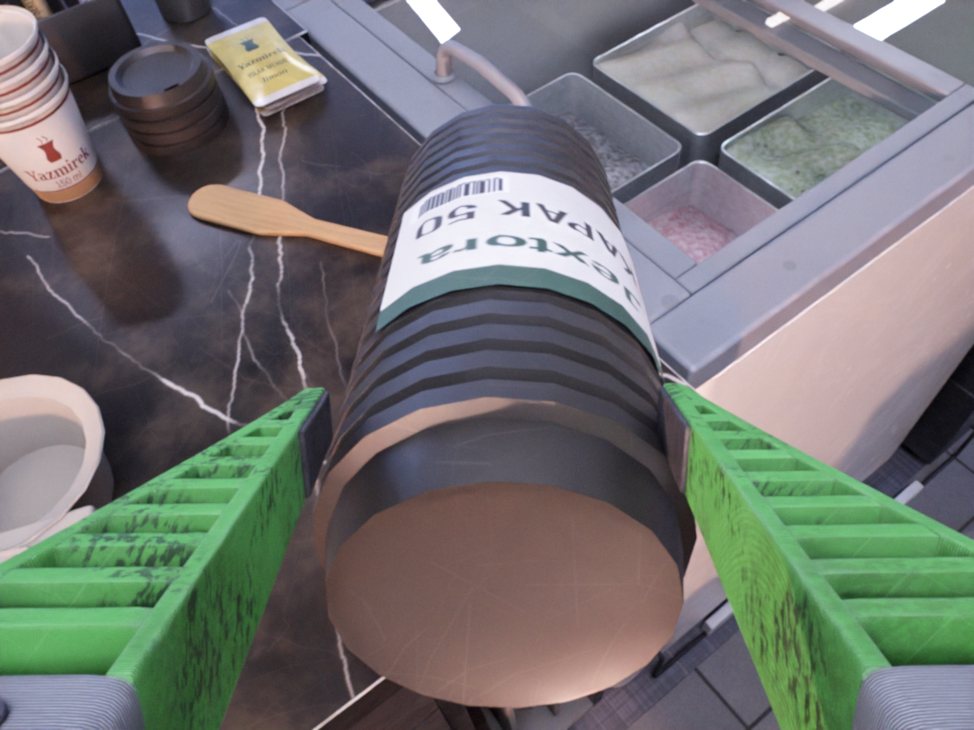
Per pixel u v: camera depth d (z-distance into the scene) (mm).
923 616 88
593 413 157
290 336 471
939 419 1265
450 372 165
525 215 221
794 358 573
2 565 100
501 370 163
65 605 98
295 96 593
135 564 106
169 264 513
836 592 97
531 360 166
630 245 521
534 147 267
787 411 667
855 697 81
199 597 97
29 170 525
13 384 409
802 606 94
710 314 483
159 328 482
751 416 606
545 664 185
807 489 123
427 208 240
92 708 75
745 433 141
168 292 499
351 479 166
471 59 585
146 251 522
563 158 270
